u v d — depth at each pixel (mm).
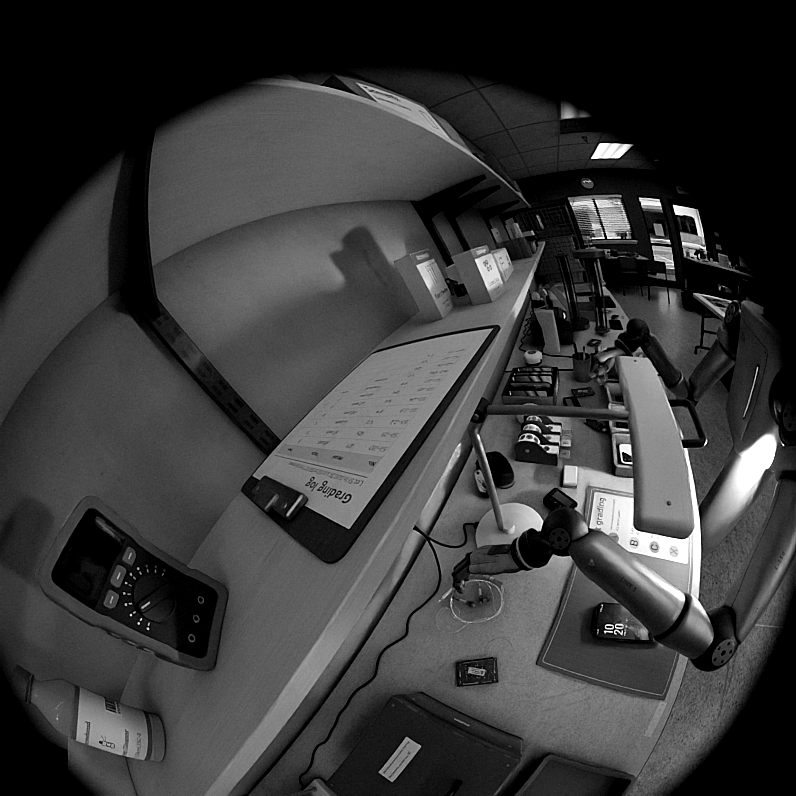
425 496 160
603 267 2644
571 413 229
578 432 602
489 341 225
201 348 250
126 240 75
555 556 454
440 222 566
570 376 753
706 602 444
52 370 101
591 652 290
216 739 84
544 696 287
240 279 255
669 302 1587
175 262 178
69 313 79
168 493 252
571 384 727
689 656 104
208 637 137
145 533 231
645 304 1928
